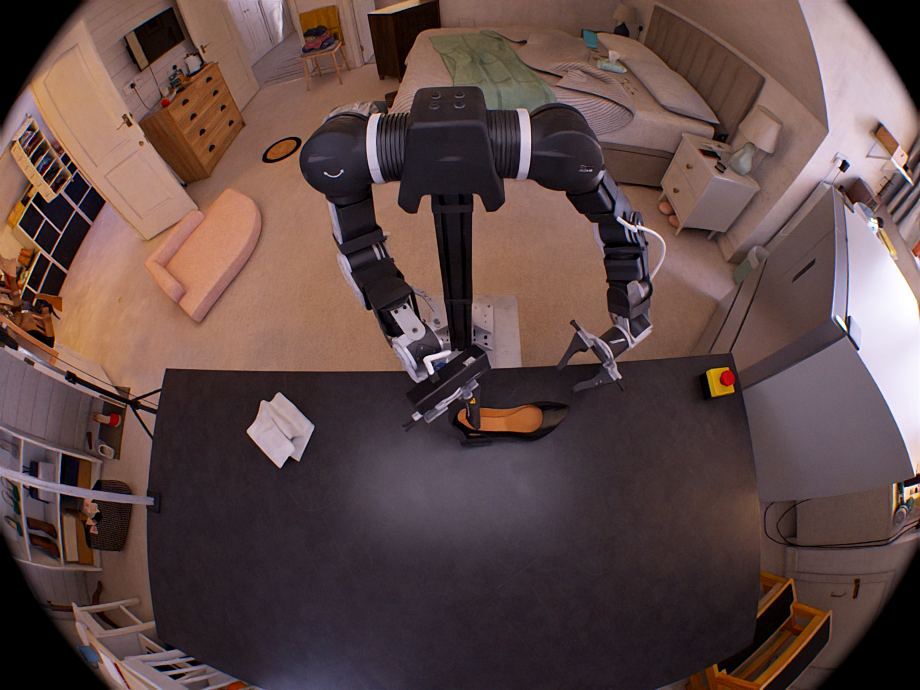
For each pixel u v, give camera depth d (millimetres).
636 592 525
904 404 342
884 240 848
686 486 620
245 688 430
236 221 1829
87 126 949
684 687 743
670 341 1536
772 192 1256
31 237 1346
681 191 1653
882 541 365
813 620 451
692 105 1399
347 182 408
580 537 594
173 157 1979
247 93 2850
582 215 1893
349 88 2780
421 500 639
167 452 658
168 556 532
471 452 682
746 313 1085
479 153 368
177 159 2012
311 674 441
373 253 577
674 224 1847
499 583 559
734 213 1539
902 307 474
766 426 811
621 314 612
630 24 2207
